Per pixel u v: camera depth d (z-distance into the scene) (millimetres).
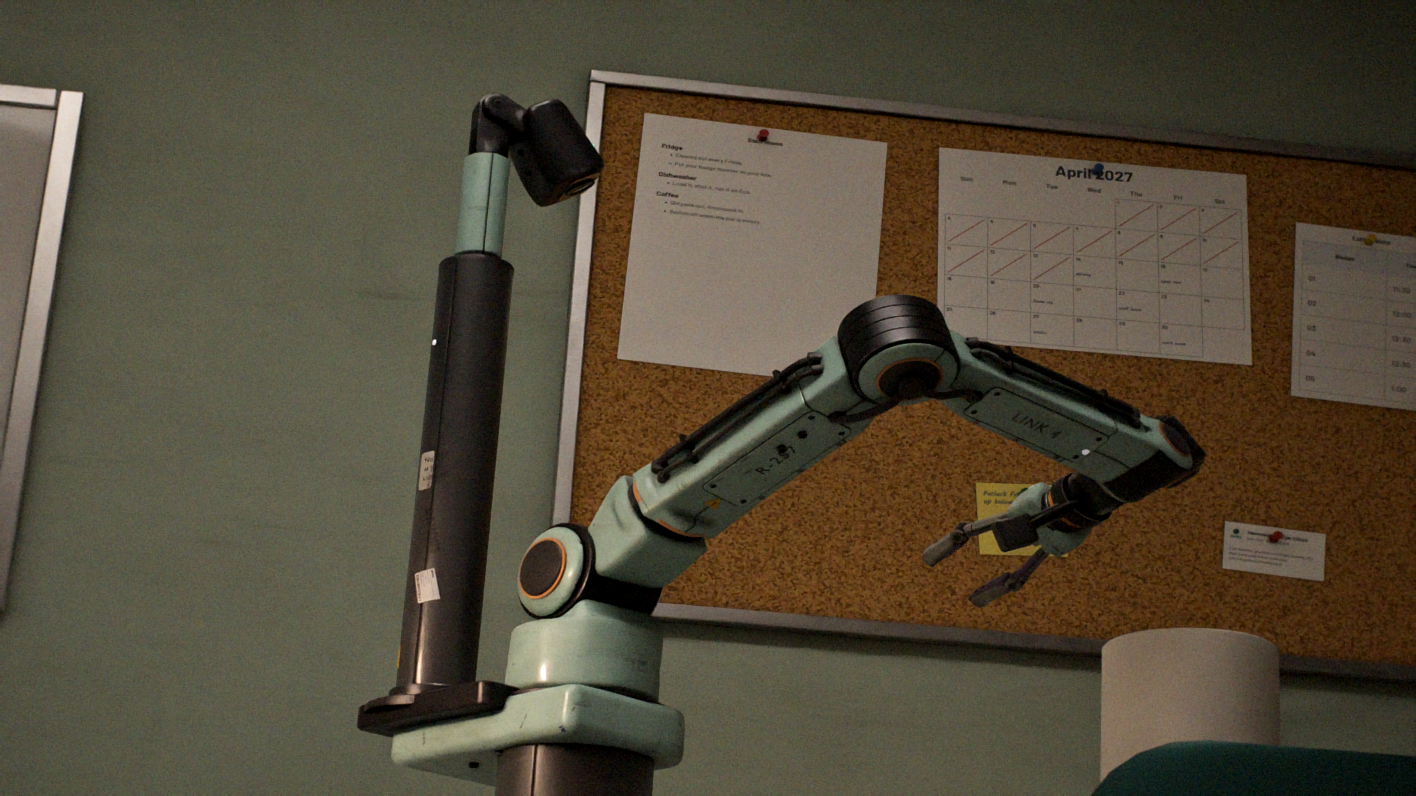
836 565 2836
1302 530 2921
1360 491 2945
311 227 2898
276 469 2802
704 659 2795
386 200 2920
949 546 2398
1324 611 2892
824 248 2956
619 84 2985
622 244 2926
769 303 2925
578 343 2874
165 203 2884
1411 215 3069
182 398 2814
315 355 2850
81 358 2814
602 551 2200
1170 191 3037
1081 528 2341
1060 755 2812
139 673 2712
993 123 3031
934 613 2833
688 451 2165
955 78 3063
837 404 2120
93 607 2728
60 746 2677
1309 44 3141
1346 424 2970
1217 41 3126
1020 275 2976
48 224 2842
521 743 2156
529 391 2868
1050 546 2350
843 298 2939
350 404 2837
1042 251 2990
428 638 2248
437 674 2237
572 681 2165
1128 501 2233
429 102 2966
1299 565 2905
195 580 2751
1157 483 2223
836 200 2977
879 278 2954
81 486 2768
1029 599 2852
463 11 3009
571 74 3000
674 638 2798
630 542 2179
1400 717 2876
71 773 2669
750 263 2938
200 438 2802
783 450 2140
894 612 2827
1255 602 2885
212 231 2881
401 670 2251
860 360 2090
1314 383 2980
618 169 2956
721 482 2159
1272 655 2243
